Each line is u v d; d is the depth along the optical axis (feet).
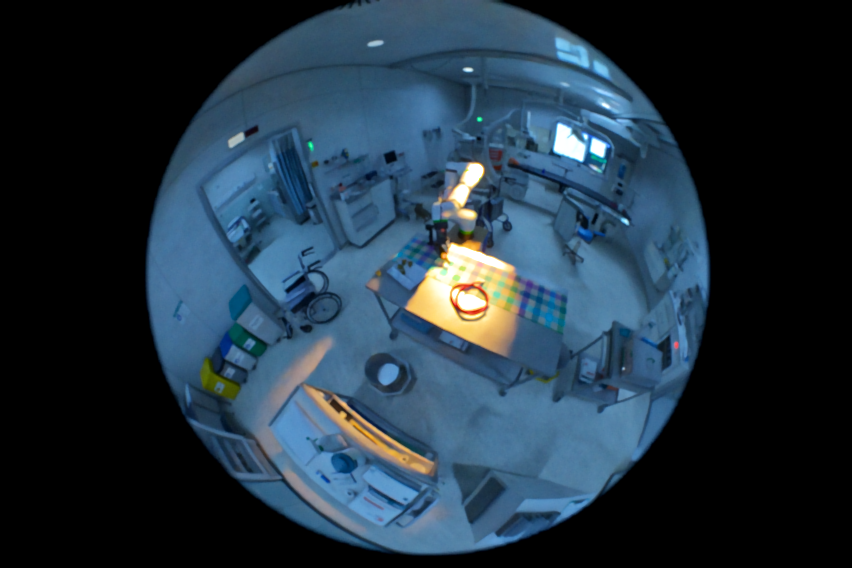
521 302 3.456
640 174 6.037
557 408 3.843
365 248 9.436
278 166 7.796
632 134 2.880
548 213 11.301
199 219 2.296
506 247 8.922
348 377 5.187
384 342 6.063
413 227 10.391
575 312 6.119
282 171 8.222
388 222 10.247
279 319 6.017
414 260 4.405
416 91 8.080
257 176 11.042
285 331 6.255
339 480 1.195
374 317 6.738
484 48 2.869
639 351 1.801
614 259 7.972
